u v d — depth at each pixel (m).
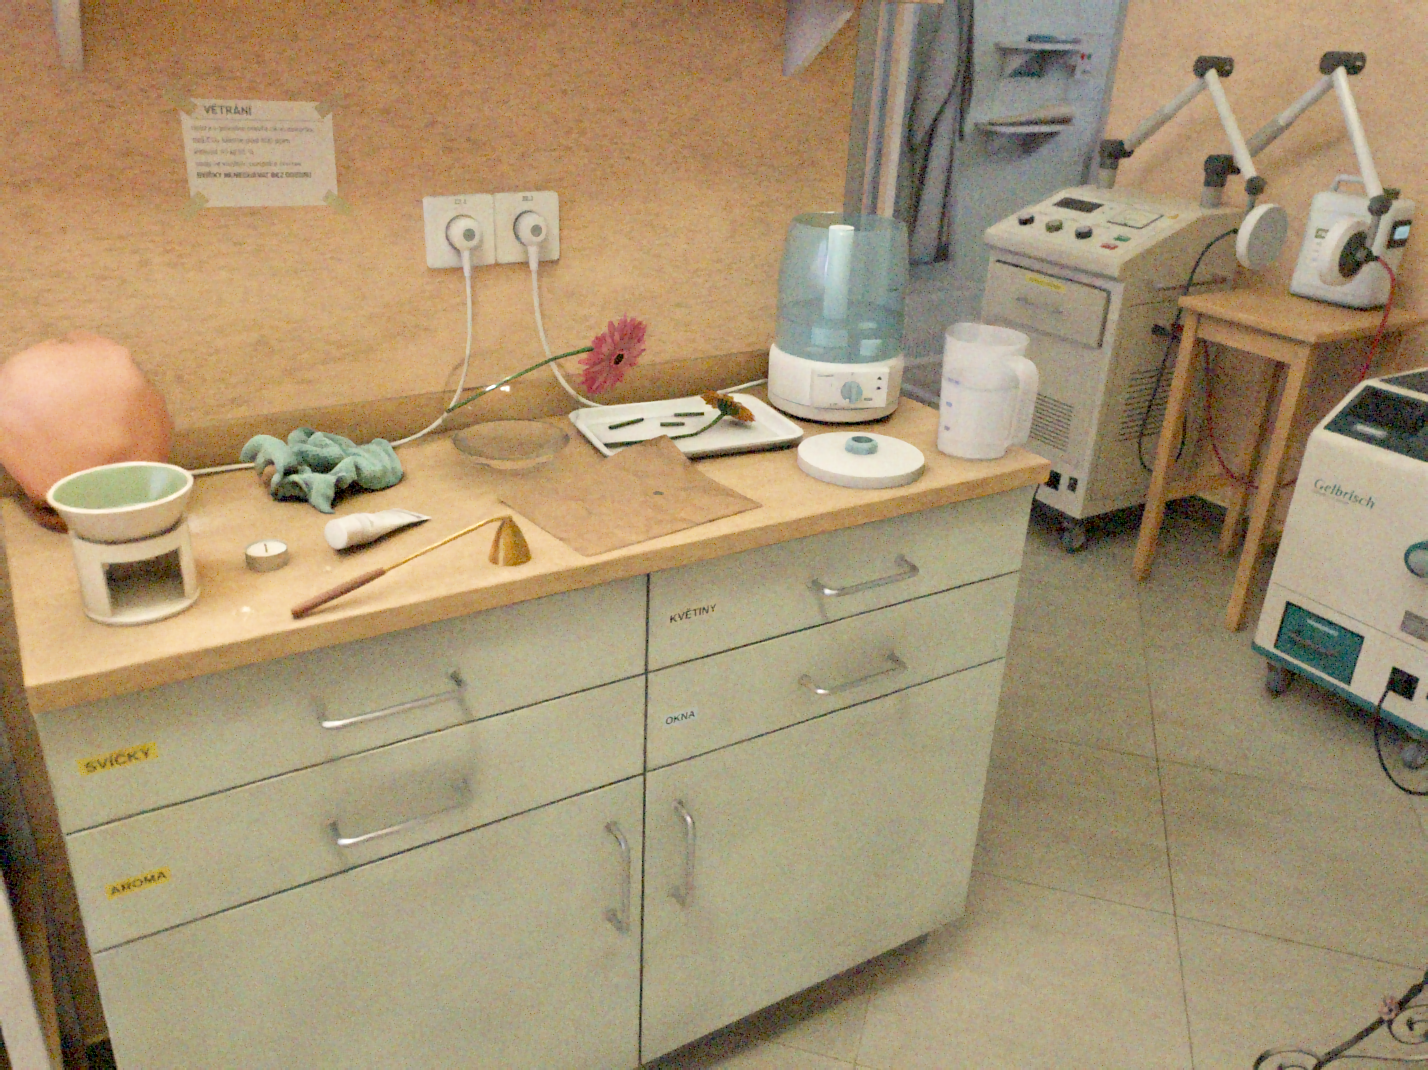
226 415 1.304
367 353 1.360
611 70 1.384
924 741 1.536
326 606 1.023
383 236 1.319
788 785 1.428
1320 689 2.579
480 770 1.173
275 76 1.202
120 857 1.008
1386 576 2.236
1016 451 1.451
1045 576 3.038
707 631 1.262
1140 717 2.446
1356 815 2.176
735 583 1.257
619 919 1.362
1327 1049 1.682
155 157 1.174
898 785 1.543
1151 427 3.085
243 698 1.011
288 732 1.045
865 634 1.397
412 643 1.077
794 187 1.578
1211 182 2.916
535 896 1.278
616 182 1.441
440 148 1.315
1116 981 1.779
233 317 1.269
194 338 1.256
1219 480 3.030
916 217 4.679
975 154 4.752
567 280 1.456
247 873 1.079
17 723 1.315
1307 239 2.730
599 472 1.316
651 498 1.266
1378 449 2.213
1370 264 2.624
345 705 1.065
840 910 1.581
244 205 1.231
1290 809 2.184
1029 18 4.633
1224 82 3.080
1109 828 2.110
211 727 1.005
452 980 1.261
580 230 1.440
